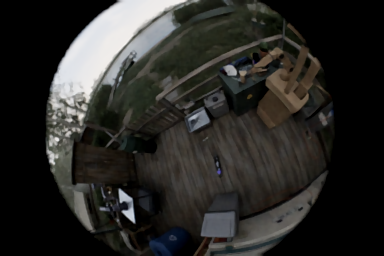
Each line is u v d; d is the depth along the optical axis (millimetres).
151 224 1690
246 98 1123
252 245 423
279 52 361
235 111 1522
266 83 750
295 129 1033
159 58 4939
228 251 482
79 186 2727
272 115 1045
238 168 1370
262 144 1287
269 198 967
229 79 1041
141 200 1693
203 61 3110
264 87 992
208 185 1506
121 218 1267
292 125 1076
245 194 1246
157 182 2002
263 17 1171
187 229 1355
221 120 1723
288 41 559
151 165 2214
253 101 1250
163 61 4411
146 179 2182
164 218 1648
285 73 526
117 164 2010
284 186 904
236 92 963
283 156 1059
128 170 2206
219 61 995
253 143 1363
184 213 1512
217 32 3246
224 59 978
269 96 916
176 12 5561
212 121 1801
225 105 1432
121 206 1144
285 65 444
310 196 431
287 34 942
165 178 1933
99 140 3678
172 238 1044
